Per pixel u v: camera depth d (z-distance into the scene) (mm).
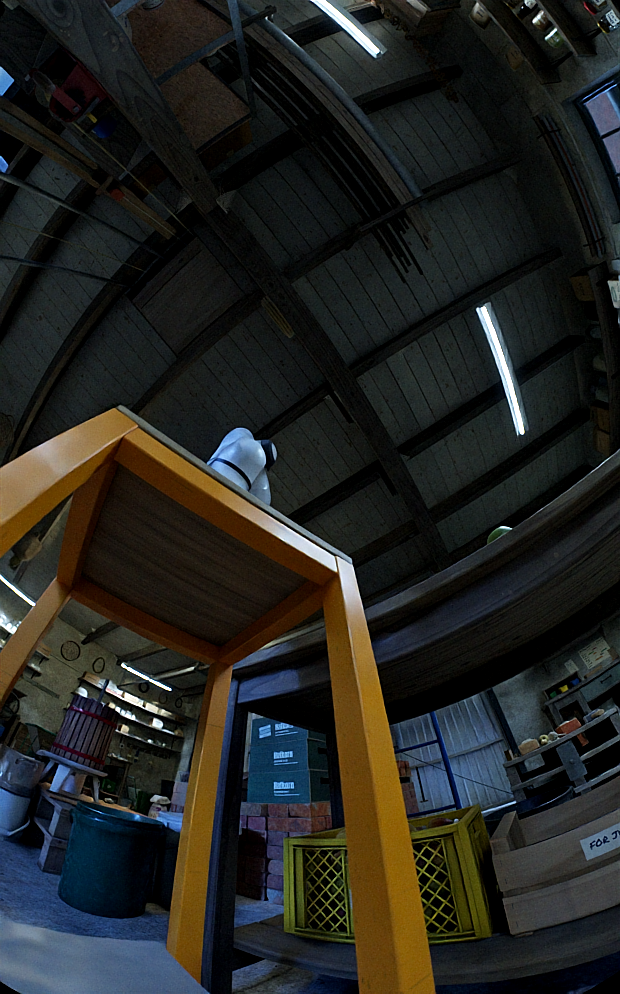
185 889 143
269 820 764
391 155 973
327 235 1577
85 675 3586
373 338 1975
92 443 212
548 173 918
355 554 3010
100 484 279
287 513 2776
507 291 1716
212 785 290
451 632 442
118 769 3039
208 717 381
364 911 68
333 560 373
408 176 1039
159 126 474
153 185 1010
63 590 365
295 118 852
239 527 313
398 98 911
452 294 1772
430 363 2068
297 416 2106
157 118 437
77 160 498
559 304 1711
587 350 1735
